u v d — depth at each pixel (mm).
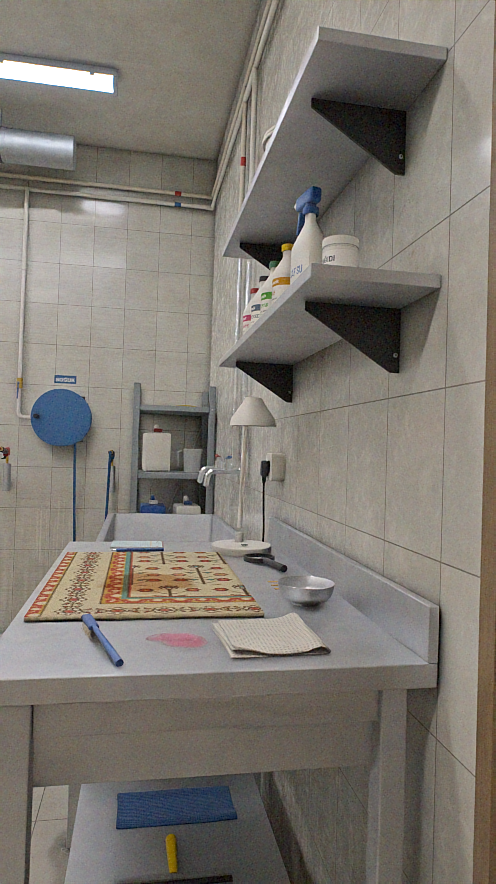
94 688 754
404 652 880
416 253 963
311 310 985
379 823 852
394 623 947
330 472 1355
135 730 802
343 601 1167
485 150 775
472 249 798
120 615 995
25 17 2596
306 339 1323
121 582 1232
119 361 3713
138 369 3733
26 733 767
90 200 3693
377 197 1135
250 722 830
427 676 835
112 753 817
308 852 1418
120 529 2860
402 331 1005
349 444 1239
